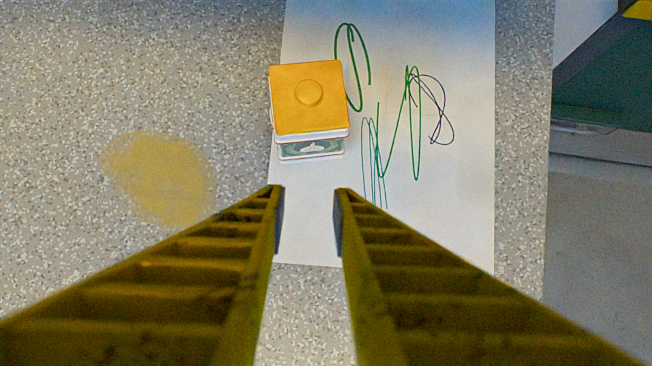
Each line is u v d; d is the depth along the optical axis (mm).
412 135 462
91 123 451
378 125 462
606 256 1370
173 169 445
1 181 437
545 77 480
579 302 1340
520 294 76
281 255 433
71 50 465
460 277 84
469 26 488
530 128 468
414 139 461
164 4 479
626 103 1037
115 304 70
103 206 436
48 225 431
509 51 484
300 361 416
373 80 471
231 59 470
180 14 477
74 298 68
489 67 479
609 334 1326
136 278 81
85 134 449
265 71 469
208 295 70
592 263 1364
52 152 444
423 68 476
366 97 467
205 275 82
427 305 72
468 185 454
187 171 445
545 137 467
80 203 436
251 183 446
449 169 456
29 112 451
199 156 449
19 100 453
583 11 704
